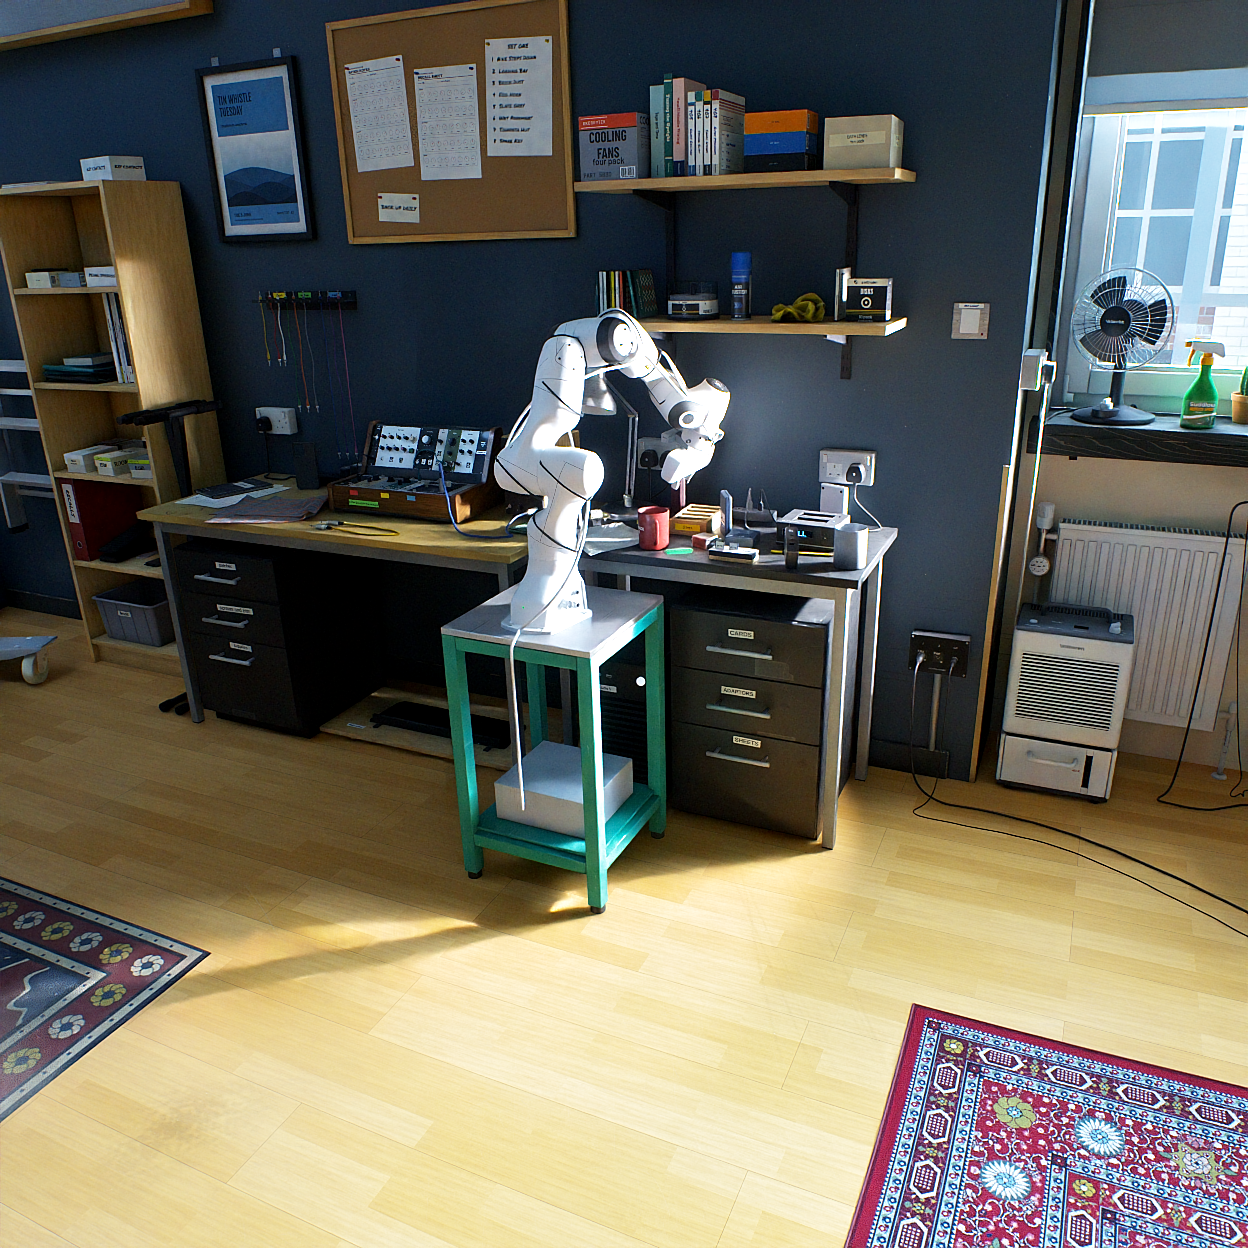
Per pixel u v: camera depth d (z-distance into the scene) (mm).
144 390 3340
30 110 3545
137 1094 1904
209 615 3217
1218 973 2137
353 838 2725
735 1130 1801
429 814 2831
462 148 2896
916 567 2770
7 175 3699
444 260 3057
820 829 2682
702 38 2535
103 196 3108
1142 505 2805
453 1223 1639
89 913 2427
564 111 2729
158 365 3376
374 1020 2081
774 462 2839
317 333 3347
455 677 2333
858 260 2562
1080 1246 1561
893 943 2267
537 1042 2014
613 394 2734
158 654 3748
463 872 2567
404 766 3093
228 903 2465
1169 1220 1596
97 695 3640
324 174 3129
